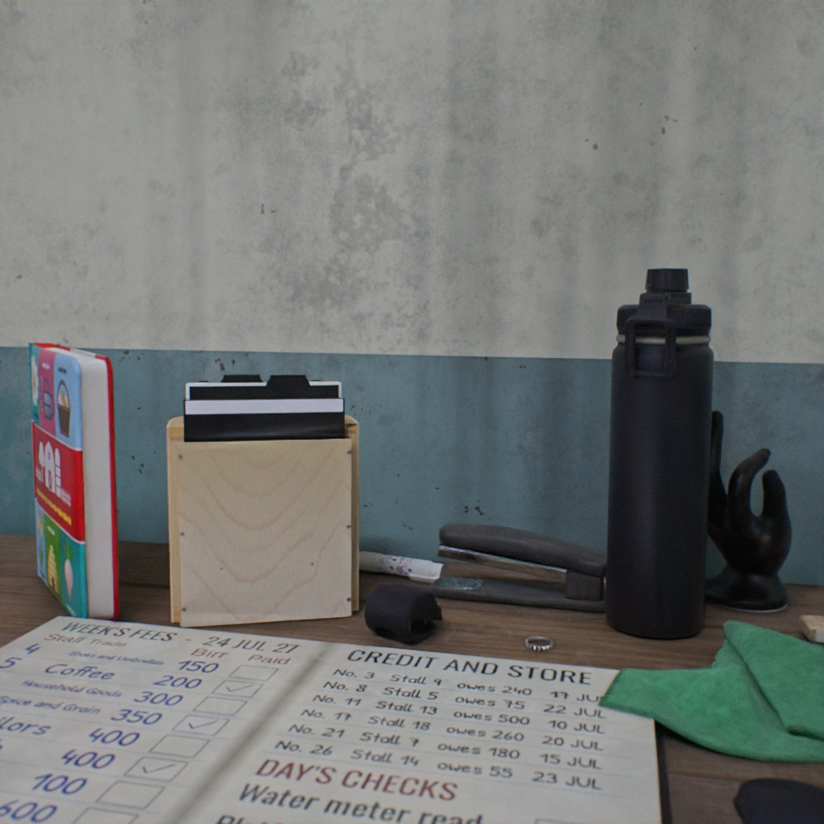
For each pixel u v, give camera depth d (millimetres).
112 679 553
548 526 862
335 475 690
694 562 661
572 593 727
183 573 675
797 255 793
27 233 930
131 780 437
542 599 730
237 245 889
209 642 615
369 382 878
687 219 807
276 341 893
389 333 870
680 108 797
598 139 813
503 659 591
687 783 464
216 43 868
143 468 935
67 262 925
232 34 864
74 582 676
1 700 523
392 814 410
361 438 887
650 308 636
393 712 513
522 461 859
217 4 864
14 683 546
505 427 858
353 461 706
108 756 460
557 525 860
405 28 833
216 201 887
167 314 911
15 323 944
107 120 899
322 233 871
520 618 709
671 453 644
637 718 508
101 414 661
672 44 792
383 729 492
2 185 928
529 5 810
